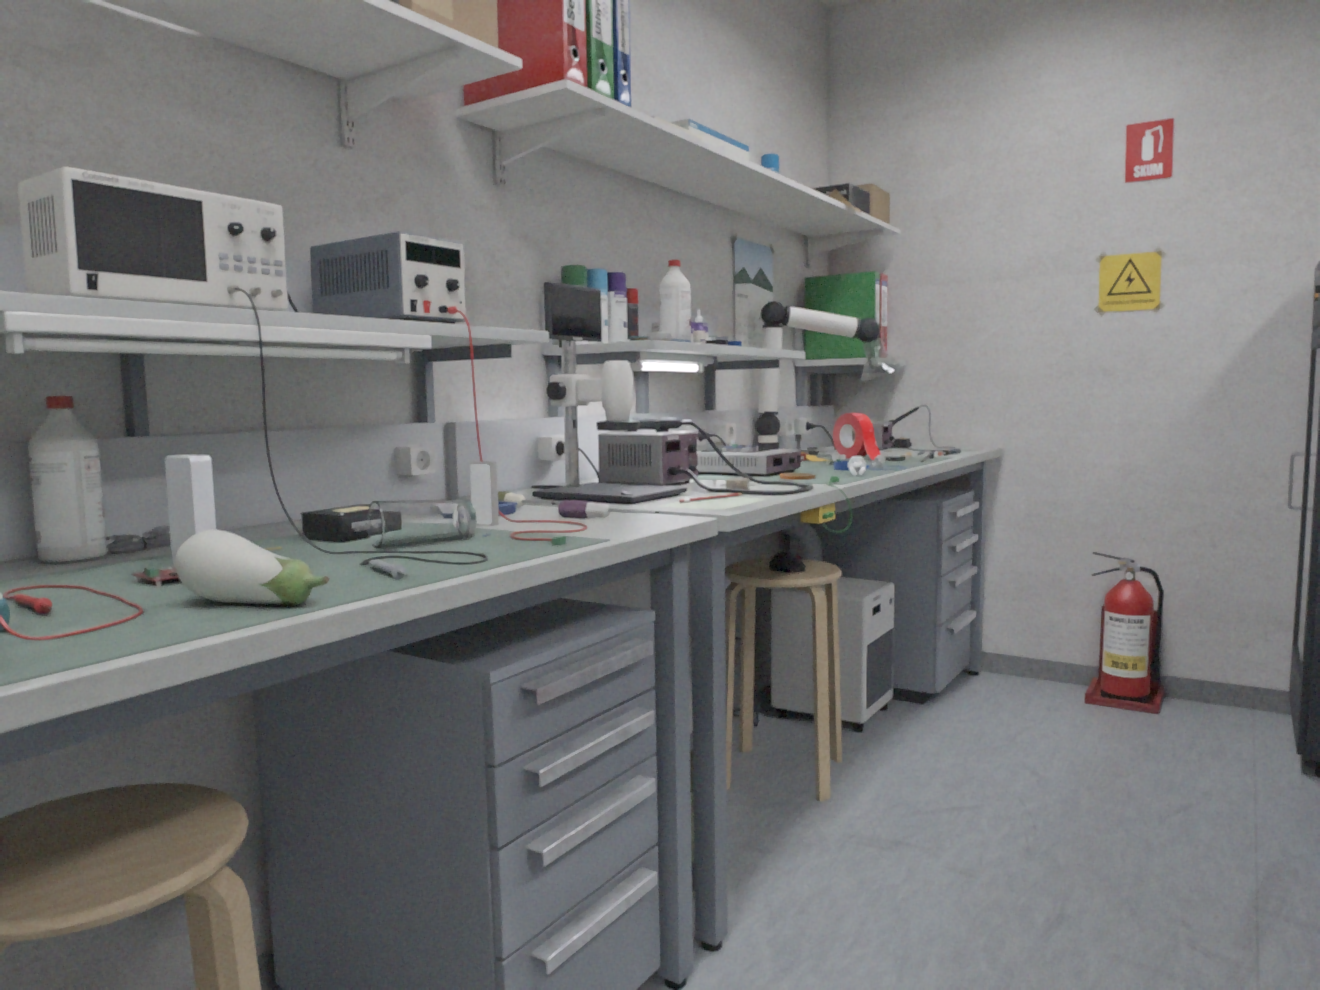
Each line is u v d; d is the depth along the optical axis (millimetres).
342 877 1502
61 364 1362
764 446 3178
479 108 1947
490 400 2150
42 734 761
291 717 1533
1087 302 3286
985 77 3394
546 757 1361
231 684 907
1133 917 1899
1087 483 3350
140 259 1176
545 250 2290
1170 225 3116
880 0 3576
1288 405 2983
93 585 1091
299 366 1712
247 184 1603
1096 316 3275
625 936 1579
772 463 2398
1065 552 3417
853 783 2600
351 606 967
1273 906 1921
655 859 1650
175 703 858
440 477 1983
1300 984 1662
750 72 3157
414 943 1416
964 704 3240
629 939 1590
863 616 2927
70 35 1346
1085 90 3215
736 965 1772
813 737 2957
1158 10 3064
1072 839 2242
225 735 1618
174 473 1206
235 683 910
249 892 1671
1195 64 3023
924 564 3182
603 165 2433
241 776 1648
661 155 2342
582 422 2396
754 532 1868
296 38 1533
